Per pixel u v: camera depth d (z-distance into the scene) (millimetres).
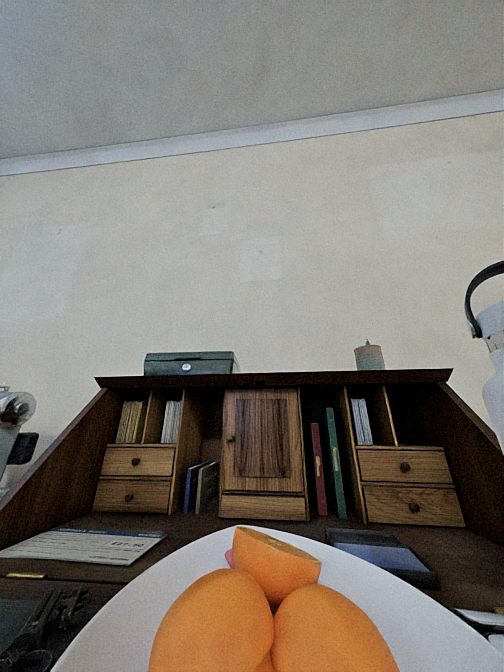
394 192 1074
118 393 621
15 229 1283
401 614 155
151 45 1041
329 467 565
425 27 996
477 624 156
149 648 145
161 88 1166
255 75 1122
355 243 988
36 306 1053
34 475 405
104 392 572
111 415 592
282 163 1245
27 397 632
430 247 938
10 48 1056
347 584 184
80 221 1248
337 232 1022
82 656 119
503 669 111
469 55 1069
